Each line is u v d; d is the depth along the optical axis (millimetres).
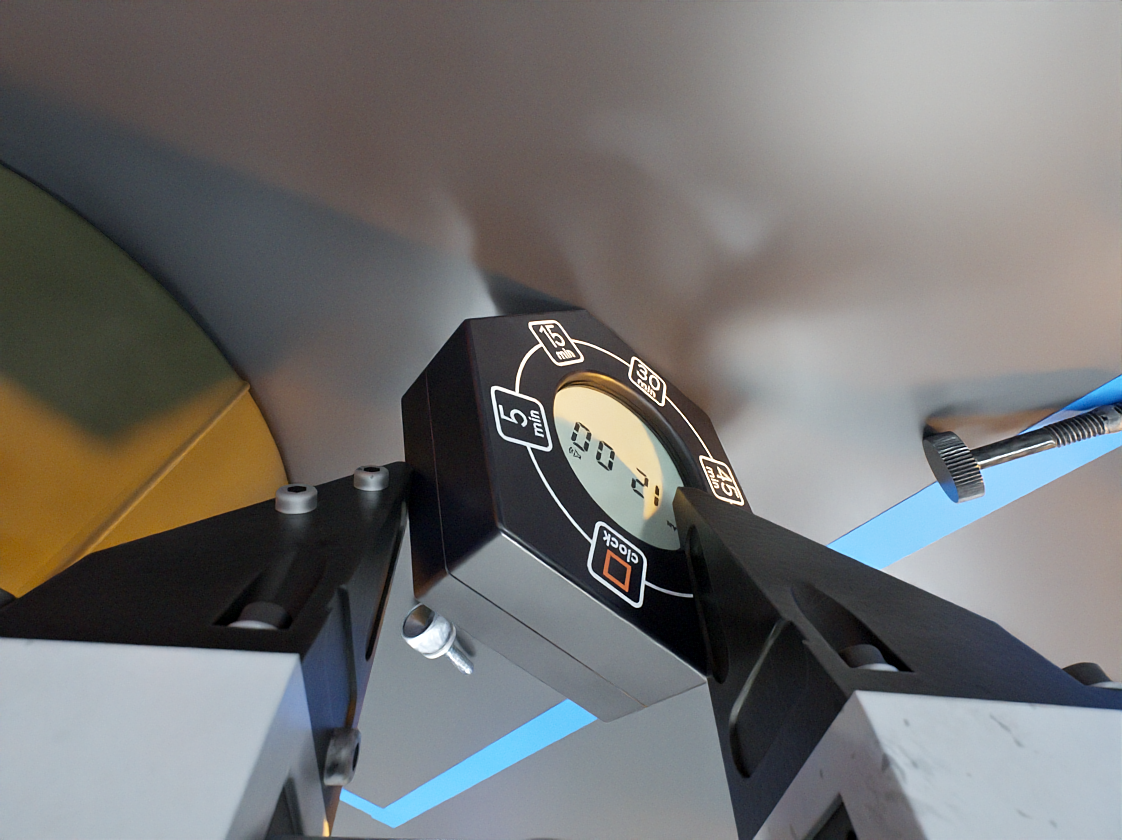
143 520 145
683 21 114
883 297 135
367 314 167
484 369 108
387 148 139
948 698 60
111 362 148
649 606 98
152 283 169
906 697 59
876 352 142
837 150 120
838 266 133
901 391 147
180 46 136
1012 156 115
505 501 91
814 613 80
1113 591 168
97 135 153
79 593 63
